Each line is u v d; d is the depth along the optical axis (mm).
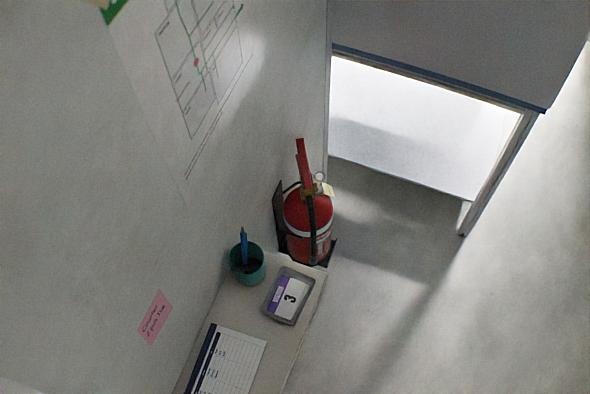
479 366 1896
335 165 2348
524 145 2370
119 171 583
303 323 1067
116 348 703
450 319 1994
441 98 2222
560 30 1116
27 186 431
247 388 998
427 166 2062
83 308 586
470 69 1350
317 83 1393
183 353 1006
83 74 462
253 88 929
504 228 2172
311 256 1409
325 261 1543
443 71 1398
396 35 1356
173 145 695
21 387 465
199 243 912
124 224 631
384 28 1352
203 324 1071
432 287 2062
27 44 376
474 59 1314
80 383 620
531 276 2061
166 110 644
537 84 1289
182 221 808
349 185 2297
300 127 1366
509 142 1551
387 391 1870
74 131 477
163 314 833
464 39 1272
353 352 1949
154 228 718
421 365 1912
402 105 2208
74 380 603
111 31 481
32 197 443
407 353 1938
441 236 2167
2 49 350
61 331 549
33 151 426
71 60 438
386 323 1999
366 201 2257
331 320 2014
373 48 1432
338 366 1925
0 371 445
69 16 414
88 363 630
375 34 1383
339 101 2227
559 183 2266
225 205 985
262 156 1118
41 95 414
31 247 460
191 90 691
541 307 1994
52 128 443
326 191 1331
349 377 1903
